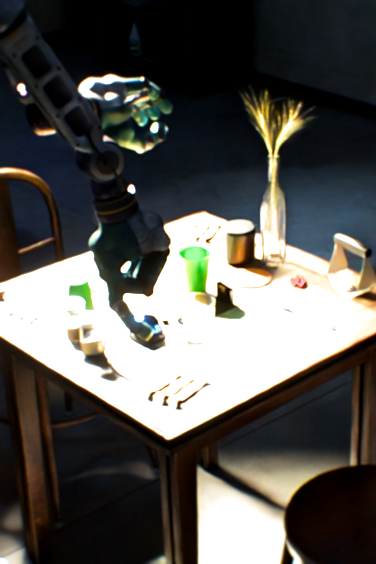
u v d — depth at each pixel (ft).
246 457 11.113
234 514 10.309
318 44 21.171
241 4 22.121
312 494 8.063
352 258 15.199
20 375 8.967
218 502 10.478
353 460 9.213
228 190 17.600
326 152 19.033
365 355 8.666
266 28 22.147
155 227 7.042
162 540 10.010
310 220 16.421
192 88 21.988
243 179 18.011
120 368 7.774
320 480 8.202
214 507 10.412
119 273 6.952
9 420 9.258
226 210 16.867
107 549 9.923
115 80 7.778
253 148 19.334
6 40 6.262
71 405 11.853
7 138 20.244
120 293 6.991
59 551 9.919
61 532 10.156
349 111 20.988
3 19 6.172
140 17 24.311
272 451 11.191
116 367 7.789
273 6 21.809
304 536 7.643
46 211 17.060
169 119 20.939
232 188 17.672
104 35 23.858
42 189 10.749
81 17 25.448
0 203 10.493
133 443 11.395
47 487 10.773
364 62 20.404
